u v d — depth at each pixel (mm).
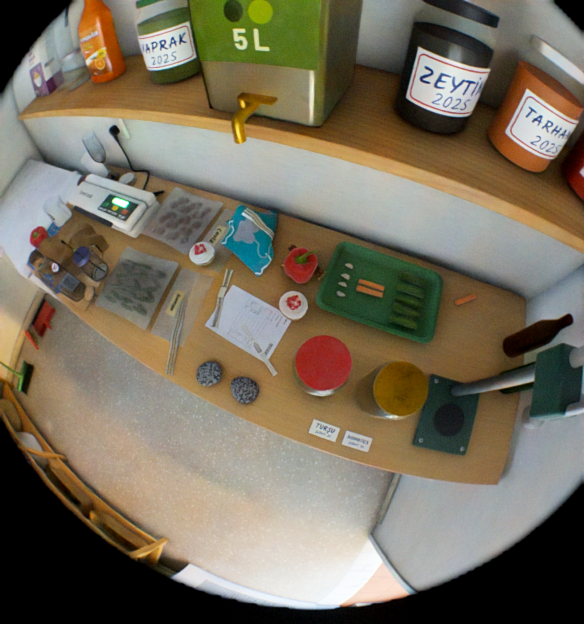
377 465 486
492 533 327
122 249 737
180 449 1153
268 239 713
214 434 1213
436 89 246
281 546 905
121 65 395
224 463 1138
